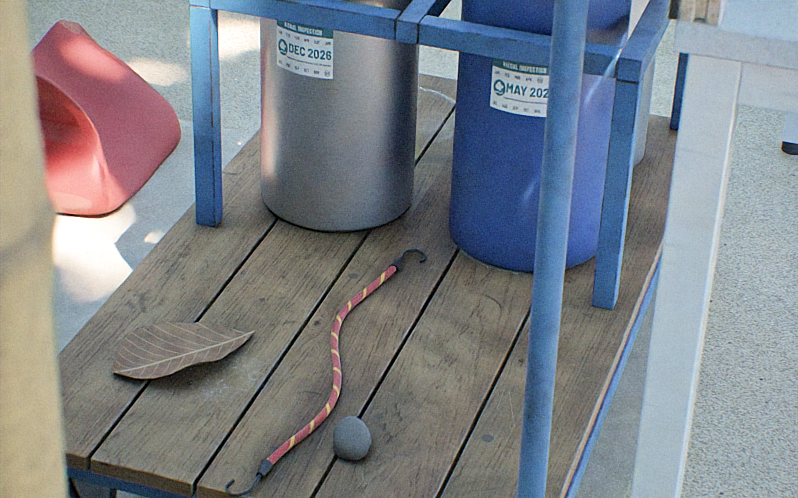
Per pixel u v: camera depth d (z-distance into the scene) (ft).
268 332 6.043
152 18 9.852
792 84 3.948
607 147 6.295
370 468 5.422
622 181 5.966
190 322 6.080
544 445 4.832
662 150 7.295
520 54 5.857
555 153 4.307
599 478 6.458
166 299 6.200
